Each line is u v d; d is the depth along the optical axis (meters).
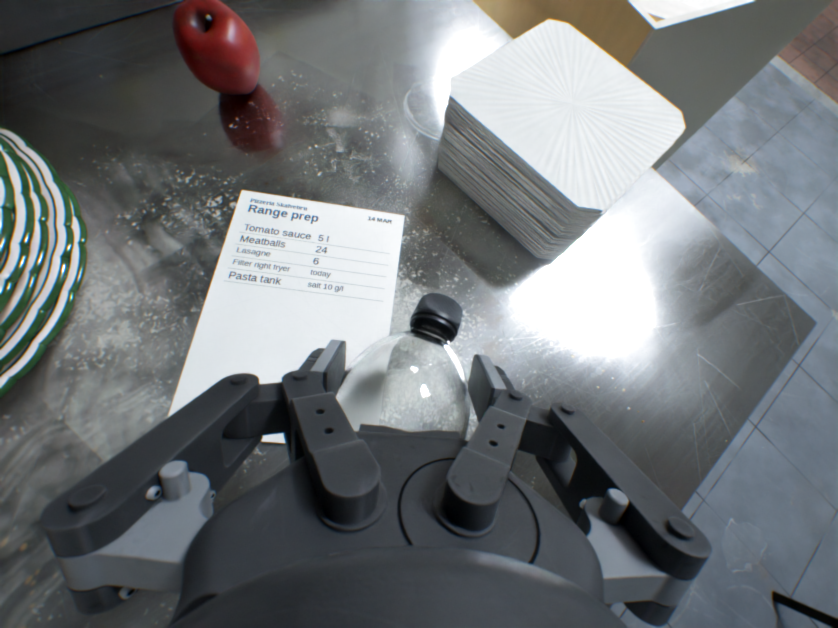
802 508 1.181
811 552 1.137
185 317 0.244
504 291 0.287
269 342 0.243
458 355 0.263
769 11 0.552
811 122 1.894
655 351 0.289
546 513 0.072
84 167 0.269
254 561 0.054
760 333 0.310
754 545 1.118
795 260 1.546
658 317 0.300
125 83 0.299
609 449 0.096
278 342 0.244
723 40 0.560
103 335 0.233
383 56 0.354
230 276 0.254
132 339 0.234
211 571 0.052
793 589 1.092
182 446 0.075
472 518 0.063
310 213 0.281
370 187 0.301
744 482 1.182
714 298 0.315
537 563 0.061
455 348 0.265
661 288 0.310
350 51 0.349
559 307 0.289
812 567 1.122
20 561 0.190
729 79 0.720
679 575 0.068
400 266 0.280
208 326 0.241
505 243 0.302
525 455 0.247
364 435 0.089
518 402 0.116
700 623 1.023
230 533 0.058
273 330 0.246
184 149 0.287
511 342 0.273
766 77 1.969
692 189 1.596
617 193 0.240
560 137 0.250
